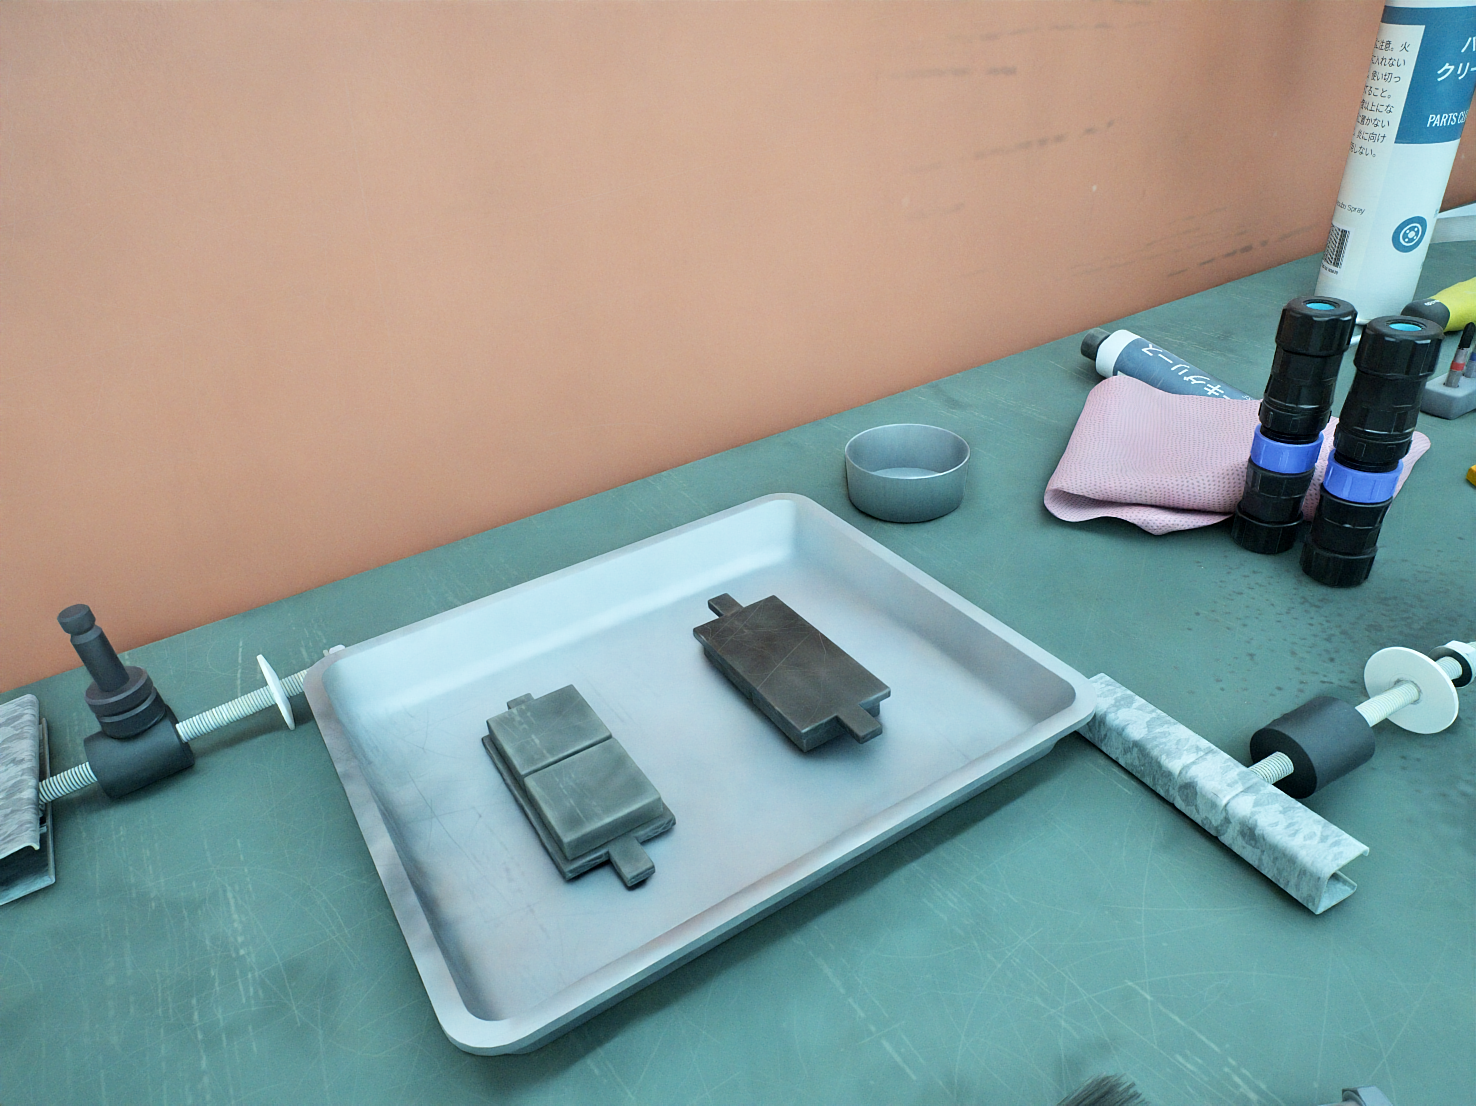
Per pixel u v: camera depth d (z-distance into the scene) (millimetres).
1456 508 520
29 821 359
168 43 409
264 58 428
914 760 387
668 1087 285
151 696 391
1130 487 514
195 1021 313
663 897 339
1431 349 406
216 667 471
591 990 279
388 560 557
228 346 468
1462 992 294
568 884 347
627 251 556
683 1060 292
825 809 368
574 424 584
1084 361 720
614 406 593
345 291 485
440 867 357
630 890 343
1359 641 434
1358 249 725
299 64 436
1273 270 866
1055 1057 285
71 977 329
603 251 548
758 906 302
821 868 311
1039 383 692
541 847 362
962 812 366
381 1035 305
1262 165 828
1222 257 851
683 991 311
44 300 423
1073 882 336
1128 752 371
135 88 409
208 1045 305
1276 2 754
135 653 485
